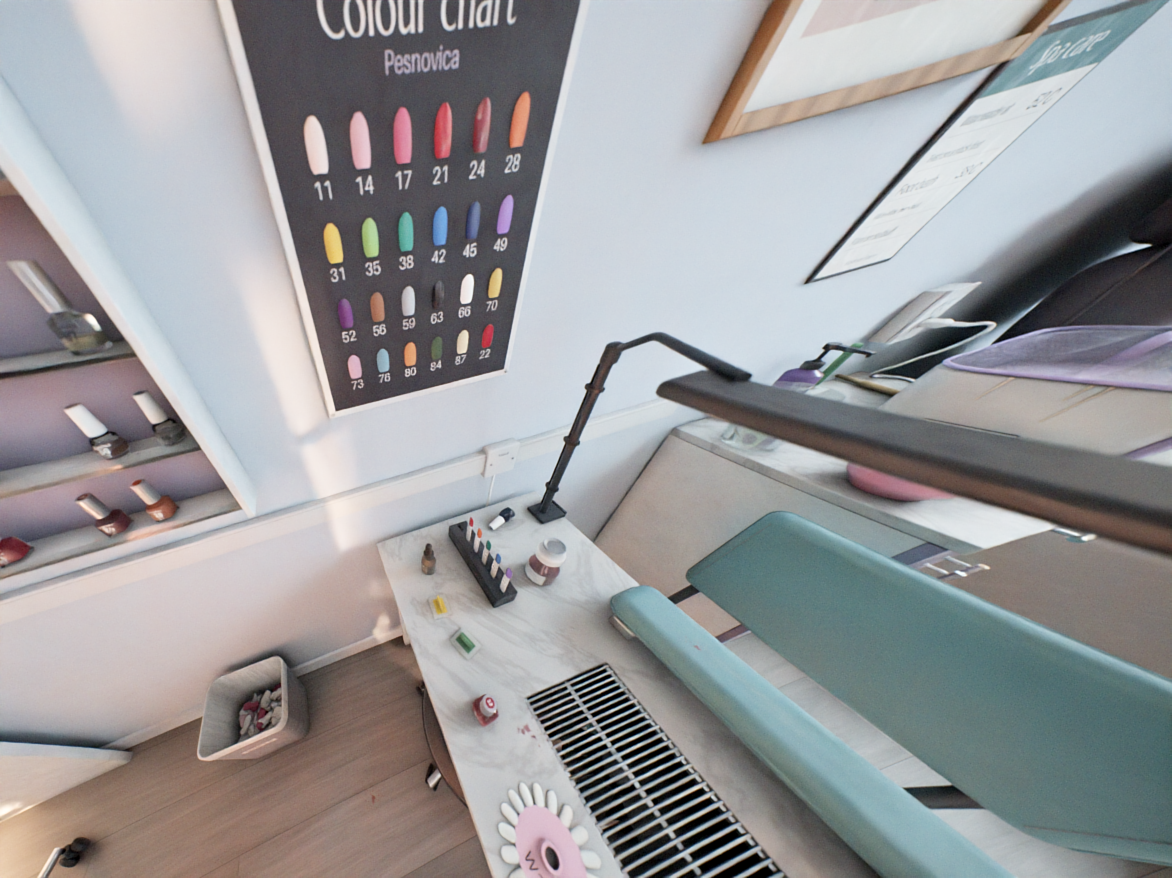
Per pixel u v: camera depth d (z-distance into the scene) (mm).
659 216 465
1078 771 443
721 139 416
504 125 333
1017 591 925
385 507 707
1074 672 428
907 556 600
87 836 958
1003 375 658
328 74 276
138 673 832
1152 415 590
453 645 550
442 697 494
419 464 649
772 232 549
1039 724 452
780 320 711
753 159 458
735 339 706
